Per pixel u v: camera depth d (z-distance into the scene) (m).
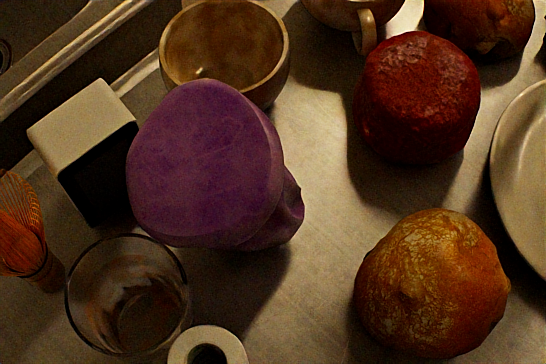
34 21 0.727
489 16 0.471
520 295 0.423
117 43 0.570
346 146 0.475
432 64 0.433
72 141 0.376
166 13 0.595
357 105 0.458
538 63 0.510
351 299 0.425
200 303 0.425
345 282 0.430
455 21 0.480
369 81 0.433
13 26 0.725
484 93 0.496
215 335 0.340
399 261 0.378
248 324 0.418
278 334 0.415
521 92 0.471
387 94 0.424
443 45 0.442
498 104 0.491
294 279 0.432
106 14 0.557
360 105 0.453
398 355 0.407
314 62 0.508
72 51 0.538
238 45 0.496
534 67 0.508
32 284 0.408
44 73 0.528
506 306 0.420
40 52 0.541
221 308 0.423
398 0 0.471
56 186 0.463
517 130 0.462
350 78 0.501
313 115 0.487
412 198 0.456
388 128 0.430
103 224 0.450
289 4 0.536
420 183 0.461
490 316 0.375
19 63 0.536
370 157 0.471
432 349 0.375
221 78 0.494
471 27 0.475
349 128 0.482
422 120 0.416
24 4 0.741
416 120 0.418
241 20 0.482
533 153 0.459
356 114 0.462
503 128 0.457
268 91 0.435
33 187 0.463
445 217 0.393
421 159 0.446
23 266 0.377
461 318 0.366
